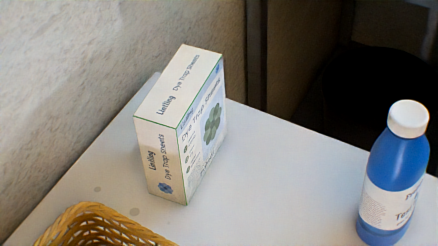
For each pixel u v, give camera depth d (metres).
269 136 0.937
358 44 2.010
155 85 0.801
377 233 0.787
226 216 0.852
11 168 0.854
